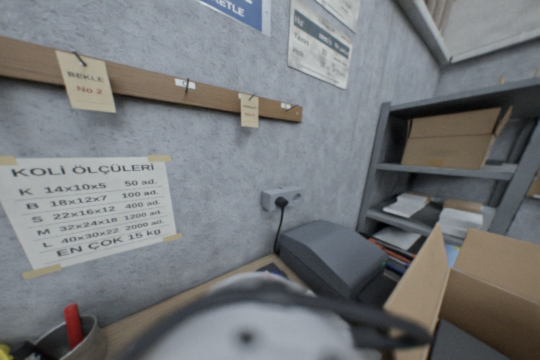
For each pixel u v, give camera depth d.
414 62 0.837
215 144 0.360
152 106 0.282
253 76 0.372
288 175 0.514
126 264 0.318
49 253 0.254
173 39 0.276
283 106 0.421
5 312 0.243
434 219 0.791
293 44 0.408
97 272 0.295
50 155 0.231
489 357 0.261
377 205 0.991
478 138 0.580
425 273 0.220
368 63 0.612
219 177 0.384
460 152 0.620
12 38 0.186
